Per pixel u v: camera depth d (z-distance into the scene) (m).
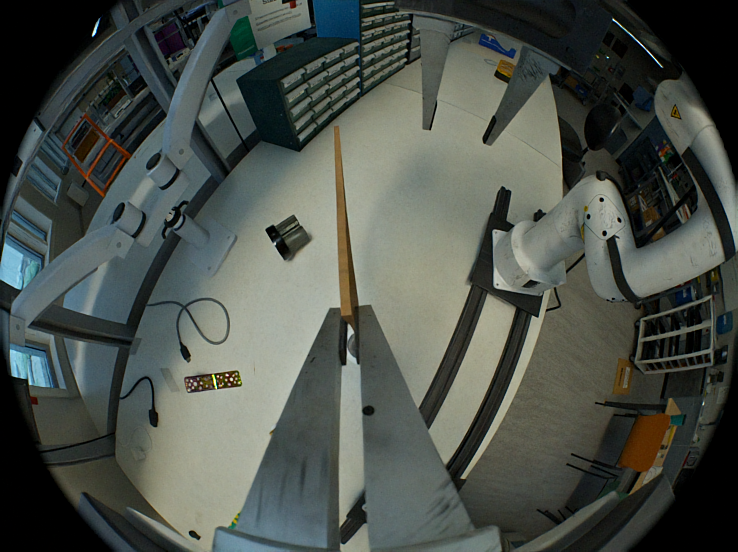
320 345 0.090
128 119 1.412
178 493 0.278
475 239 0.485
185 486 0.294
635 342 1.152
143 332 0.413
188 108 0.241
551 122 0.665
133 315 0.442
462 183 0.528
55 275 0.097
